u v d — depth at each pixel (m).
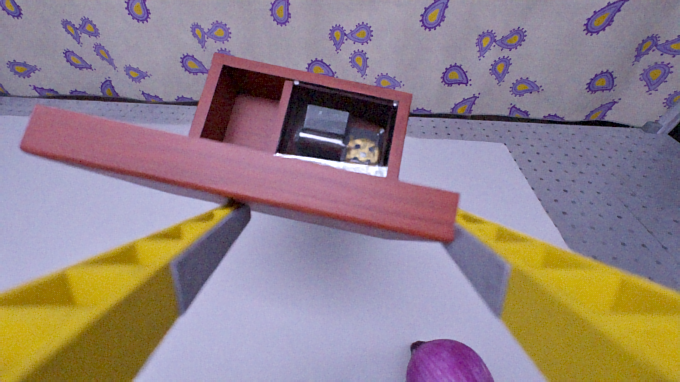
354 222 0.083
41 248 0.358
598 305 0.054
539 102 0.573
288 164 0.085
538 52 0.513
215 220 0.083
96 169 0.086
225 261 0.344
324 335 0.282
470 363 0.213
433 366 0.215
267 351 0.271
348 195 0.084
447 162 0.487
